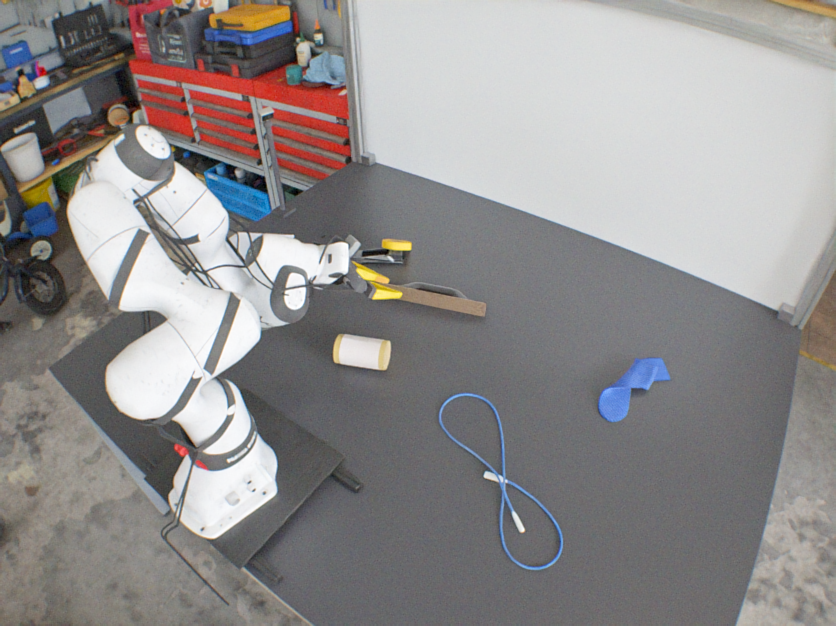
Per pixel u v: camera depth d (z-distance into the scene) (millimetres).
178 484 893
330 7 2368
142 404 687
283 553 897
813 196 1105
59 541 1653
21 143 3104
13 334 2453
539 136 1497
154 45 2705
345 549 905
